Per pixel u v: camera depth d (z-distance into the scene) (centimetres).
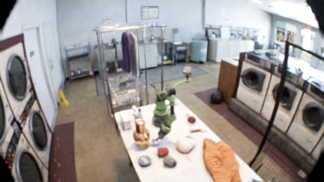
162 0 483.9
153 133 137.0
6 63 102.8
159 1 481.8
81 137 241.3
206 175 95.6
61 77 403.0
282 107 200.0
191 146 116.9
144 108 172.0
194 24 578.4
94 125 272.4
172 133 136.8
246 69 249.6
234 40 616.0
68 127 261.5
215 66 558.1
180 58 563.8
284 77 88.2
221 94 325.4
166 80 445.6
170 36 562.2
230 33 675.1
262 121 234.3
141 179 94.6
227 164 98.5
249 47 649.2
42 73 258.0
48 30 284.2
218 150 112.2
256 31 737.7
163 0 485.2
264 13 722.9
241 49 629.3
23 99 145.4
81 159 198.8
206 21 593.4
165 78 458.1
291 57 268.8
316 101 132.0
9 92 108.4
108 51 433.3
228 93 327.7
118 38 487.6
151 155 114.6
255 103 257.0
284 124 196.7
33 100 180.3
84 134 248.8
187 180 88.9
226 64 314.5
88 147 222.6
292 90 174.2
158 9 494.0
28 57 186.1
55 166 176.3
